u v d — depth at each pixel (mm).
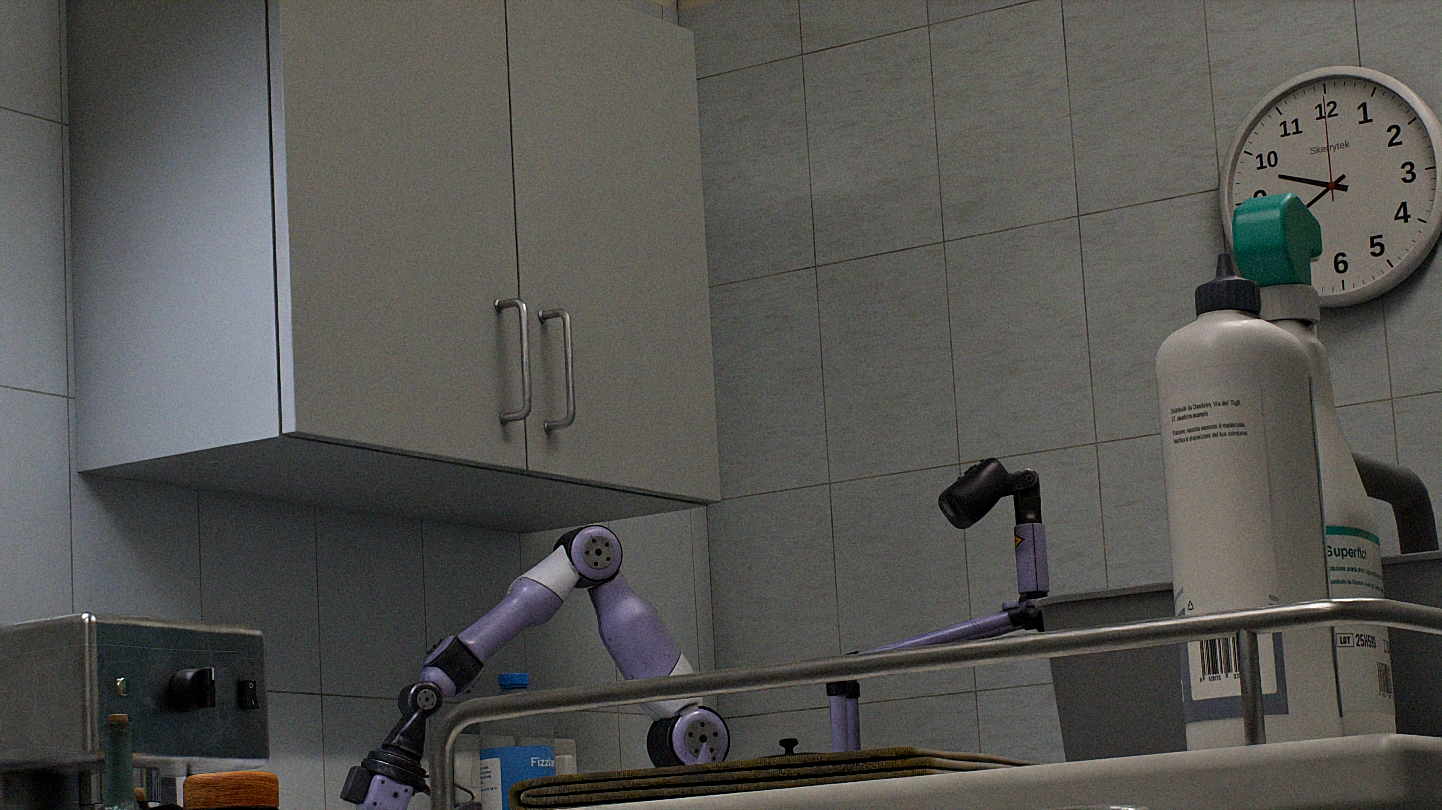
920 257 4303
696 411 3895
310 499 3688
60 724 2778
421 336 3452
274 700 3624
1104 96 4180
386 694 3795
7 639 2824
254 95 3331
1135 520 4086
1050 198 4206
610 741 4170
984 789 1201
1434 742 1148
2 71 3400
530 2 3719
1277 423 1316
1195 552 1304
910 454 4276
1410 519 1817
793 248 4414
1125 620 1620
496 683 3980
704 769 1366
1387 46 3973
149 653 2833
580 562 3472
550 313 3637
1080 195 4182
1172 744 1604
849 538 4313
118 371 3392
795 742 4015
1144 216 4128
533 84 3700
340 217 3363
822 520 4339
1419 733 1542
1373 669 1418
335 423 3308
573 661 4125
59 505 3379
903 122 4341
